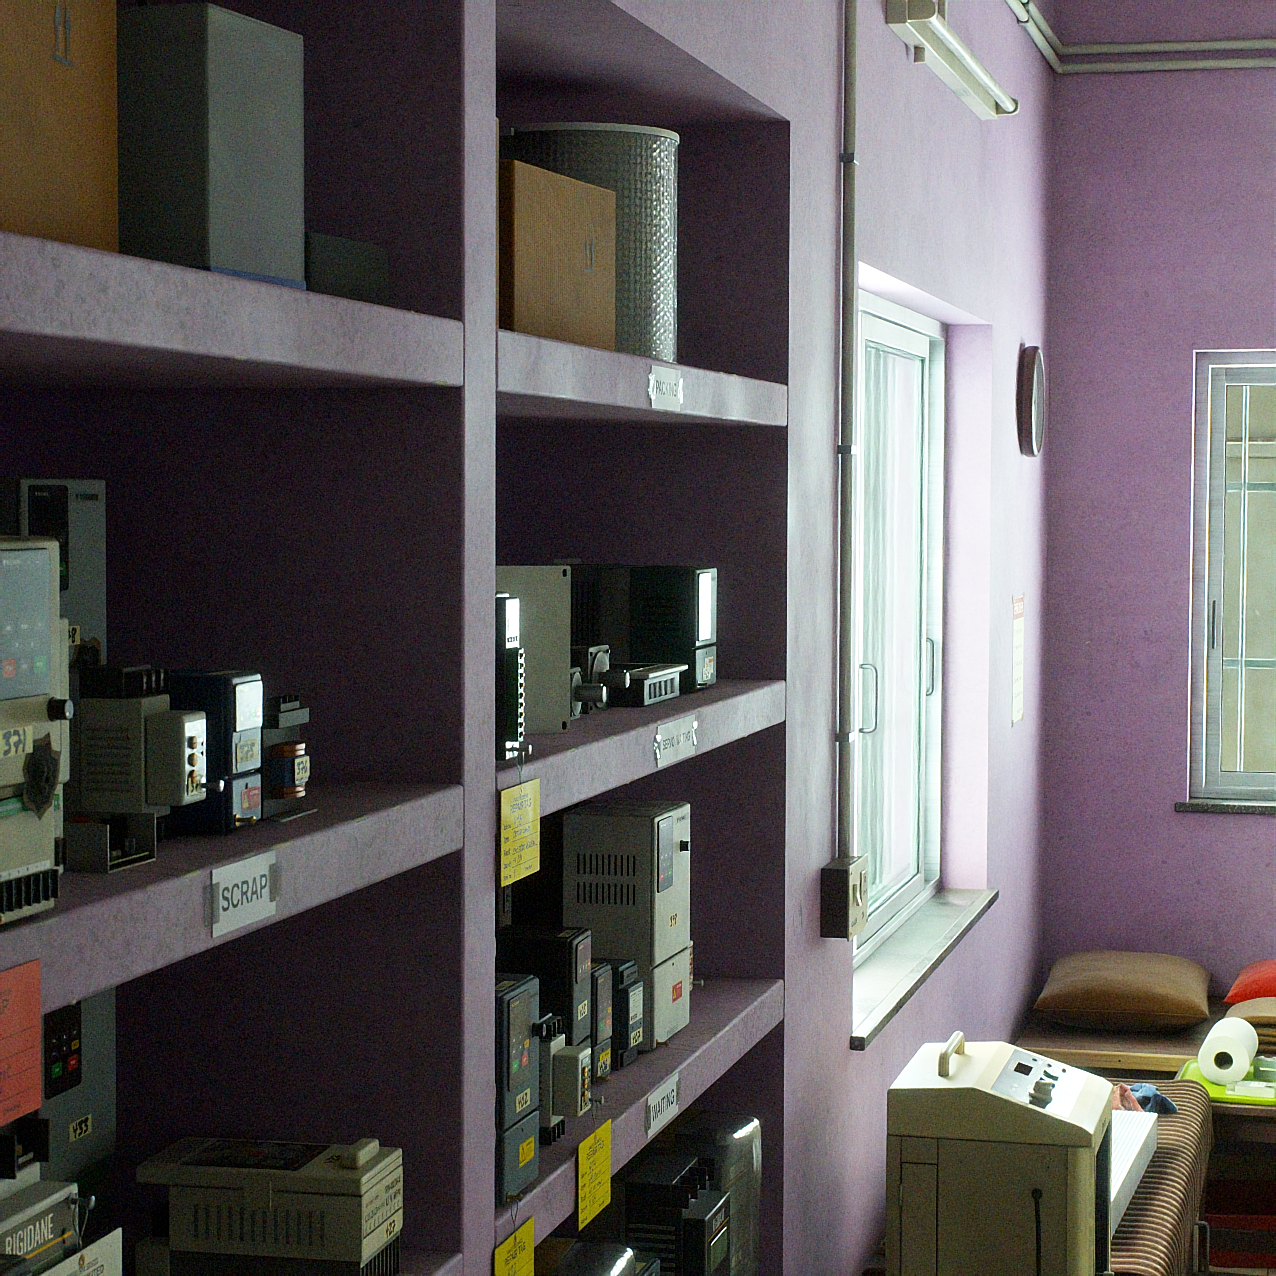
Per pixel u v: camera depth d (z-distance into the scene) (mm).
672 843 3561
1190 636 7431
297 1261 2417
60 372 2275
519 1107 2775
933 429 6257
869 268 4709
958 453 6281
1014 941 6865
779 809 4049
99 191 1988
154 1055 2664
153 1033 2663
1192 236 7319
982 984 6273
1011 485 6650
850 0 4370
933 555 6271
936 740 6290
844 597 4420
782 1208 4078
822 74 4225
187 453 2625
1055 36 7164
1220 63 7253
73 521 2420
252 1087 2641
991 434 6267
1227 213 7295
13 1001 1703
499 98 3775
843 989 4537
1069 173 7388
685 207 4037
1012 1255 4117
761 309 4018
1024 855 7048
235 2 2590
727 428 4039
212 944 2010
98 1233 2521
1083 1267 4099
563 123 3508
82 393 2647
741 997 3905
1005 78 6396
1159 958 7121
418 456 2570
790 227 4008
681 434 4056
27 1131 1945
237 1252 2426
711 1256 3630
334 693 2601
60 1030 2417
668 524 4067
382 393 2575
